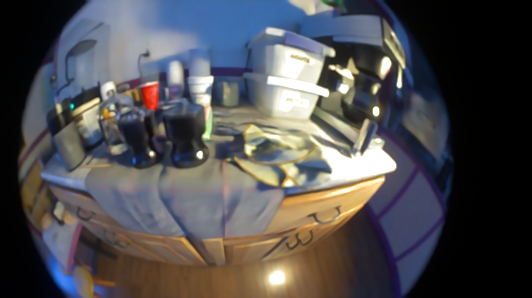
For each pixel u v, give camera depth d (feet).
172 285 1.862
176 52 1.543
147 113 0.505
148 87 1.154
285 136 0.745
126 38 1.073
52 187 0.443
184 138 0.519
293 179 0.585
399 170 1.969
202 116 0.528
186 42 1.463
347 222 3.149
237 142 0.833
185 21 1.202
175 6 0.948
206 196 0.569
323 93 1.049
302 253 2.615
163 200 0.562
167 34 1.292
